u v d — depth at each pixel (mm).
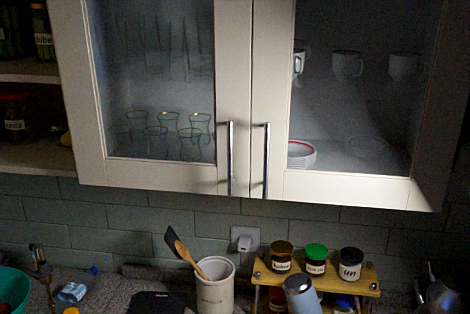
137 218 1445
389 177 888
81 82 903
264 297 1424
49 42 1043
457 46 760
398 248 1335
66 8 842
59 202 1468
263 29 800
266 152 855
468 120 872
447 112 810
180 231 1439
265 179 881
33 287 1492
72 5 837
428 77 794
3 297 1408
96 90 910
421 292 1267
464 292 1093
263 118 873
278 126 875
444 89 794
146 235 1469
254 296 1451
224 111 880
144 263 1523
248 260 1446
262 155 908
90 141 960
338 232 1345
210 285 1284
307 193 929
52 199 1469
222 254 1452
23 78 967
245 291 1472
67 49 877
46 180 1438
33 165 1066
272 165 914
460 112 807
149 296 1421
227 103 872
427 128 829
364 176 897
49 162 1081
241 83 850
